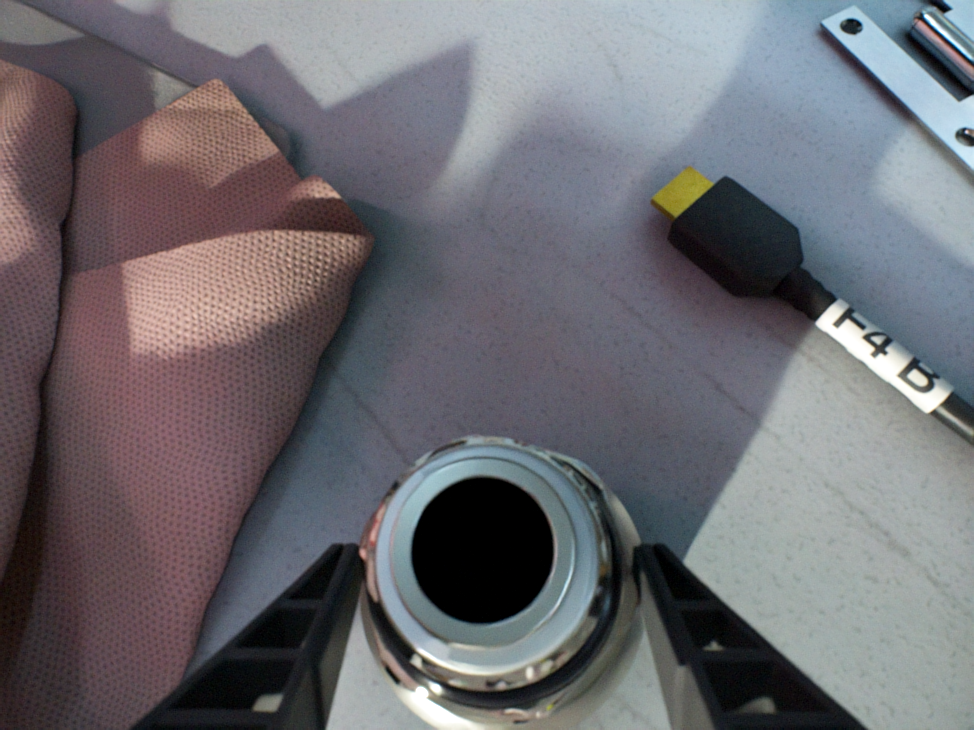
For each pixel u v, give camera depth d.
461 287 0.186
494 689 0.094
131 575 0.156
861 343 0.164
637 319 0.179
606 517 0.112
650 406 0.171
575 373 0.175
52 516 0.166
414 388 0.177
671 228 0.180
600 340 0.178
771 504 0.160
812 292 0.168
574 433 0.170
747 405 0.169
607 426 0.170
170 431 0.163
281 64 0.220
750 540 0.158
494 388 0.175
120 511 0.161
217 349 0.167
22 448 0.157
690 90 0.205
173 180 0.200
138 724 0.079
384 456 0.171
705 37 0.211
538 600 0.089
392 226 0.195
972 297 0.175
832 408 0.167
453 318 0.183
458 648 0.091
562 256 0.188
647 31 0.214
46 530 0.165
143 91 0.215
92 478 0.165
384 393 0.177
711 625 0.101
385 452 0.171
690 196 0.182
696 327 0.177
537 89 0.209
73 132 0.206
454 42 0.218
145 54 0.225
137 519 0.159
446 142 0.204
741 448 0.165
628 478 0.165
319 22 0.225
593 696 0.122
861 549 0.155
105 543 0.160
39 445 0.170
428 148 0.204
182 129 0.207
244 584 0.162
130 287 0.177
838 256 0.182
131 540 0.158
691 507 0.161
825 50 0.206
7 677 0.150
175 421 0.163
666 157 0.197
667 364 0.174
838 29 0.205
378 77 0.215
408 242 0.193
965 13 0.203
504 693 0.103
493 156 0.201
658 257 0.185
